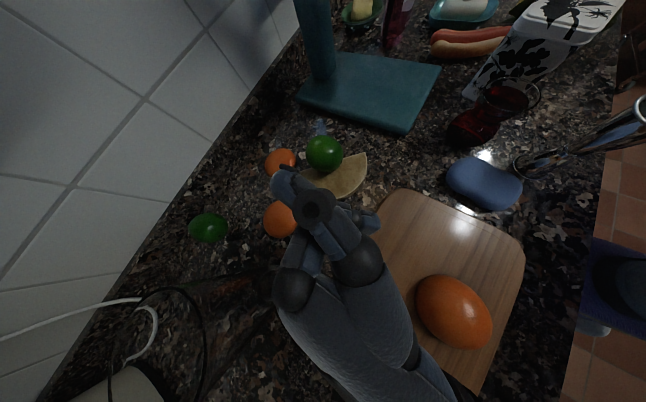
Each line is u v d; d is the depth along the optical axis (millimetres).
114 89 166
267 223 245
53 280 183
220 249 267
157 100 199
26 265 161
